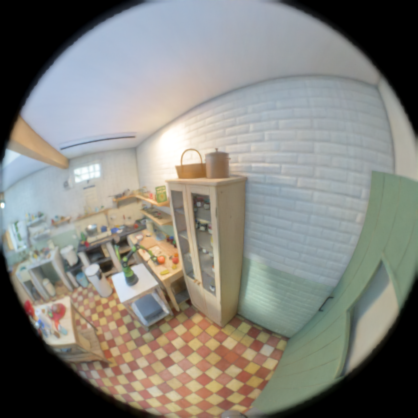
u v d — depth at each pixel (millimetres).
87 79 242
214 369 709
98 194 2192
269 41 225
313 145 595
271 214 920
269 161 829
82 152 1554
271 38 198
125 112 896
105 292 1555
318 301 711
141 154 2424
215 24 155
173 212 1210
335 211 587
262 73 533
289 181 770
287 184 785
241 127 890
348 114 348
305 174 683
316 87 415
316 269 725
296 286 861
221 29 189
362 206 441
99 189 2194
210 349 1004
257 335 1133
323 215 652
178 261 1594
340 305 386
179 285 1767
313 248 731
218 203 817
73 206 1760
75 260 1554
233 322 1397
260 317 1234
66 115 411
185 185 971
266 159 840
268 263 1026
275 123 711
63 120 435
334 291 554
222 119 977
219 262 937
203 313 1571
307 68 336
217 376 604
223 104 923
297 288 855
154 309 1373
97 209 2159
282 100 613
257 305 1226
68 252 1417
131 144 2255
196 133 1222
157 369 612
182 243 1381
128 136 1532
